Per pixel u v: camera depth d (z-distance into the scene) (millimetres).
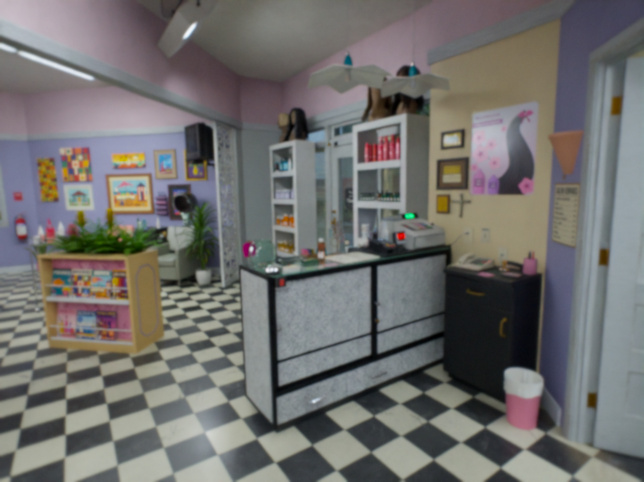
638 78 1762
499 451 2032
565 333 2172
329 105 5340
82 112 6638
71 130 6731
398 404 2491
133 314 3309
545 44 2344
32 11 2560
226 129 5675
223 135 5576
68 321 3552
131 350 3360
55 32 2735
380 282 2543
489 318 2435
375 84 2621
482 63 2701
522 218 2561
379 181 4621
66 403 2584
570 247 2117
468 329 2576
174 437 2203
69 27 2853
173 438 2194
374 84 2623
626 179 1829
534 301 2455
